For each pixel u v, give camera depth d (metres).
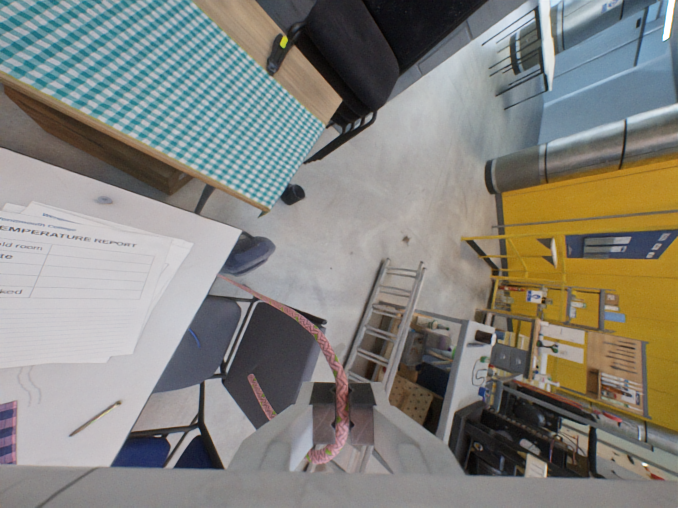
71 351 0.320
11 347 0.285
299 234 1.388
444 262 2.883
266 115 0.501
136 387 0.372
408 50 0.834
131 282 0.360
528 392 2.138
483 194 3.871
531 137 6.889
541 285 3.890
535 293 3.727
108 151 0.691
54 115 0.570
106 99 0.334
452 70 2.801
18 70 0.282
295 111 0.550
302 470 1.481
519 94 5.478
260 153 0.495
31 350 0.296
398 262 2.155
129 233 0.356
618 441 4.477
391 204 2.037
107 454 0.352
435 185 2.618
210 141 0.429
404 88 1.141
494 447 1.098
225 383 0.691
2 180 0.278
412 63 0.883
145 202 0.370
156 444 0.596
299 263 1.397
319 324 0.562
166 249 0.388
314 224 1.462
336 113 0.960
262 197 0.501
